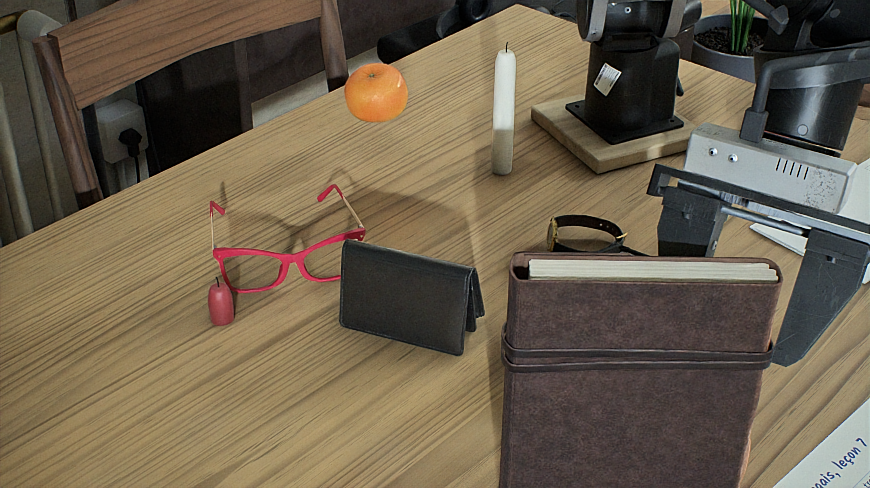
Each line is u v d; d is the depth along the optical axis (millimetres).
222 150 1221
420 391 914
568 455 768
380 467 847
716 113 1288
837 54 676
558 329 711
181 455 857
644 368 724
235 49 1913
